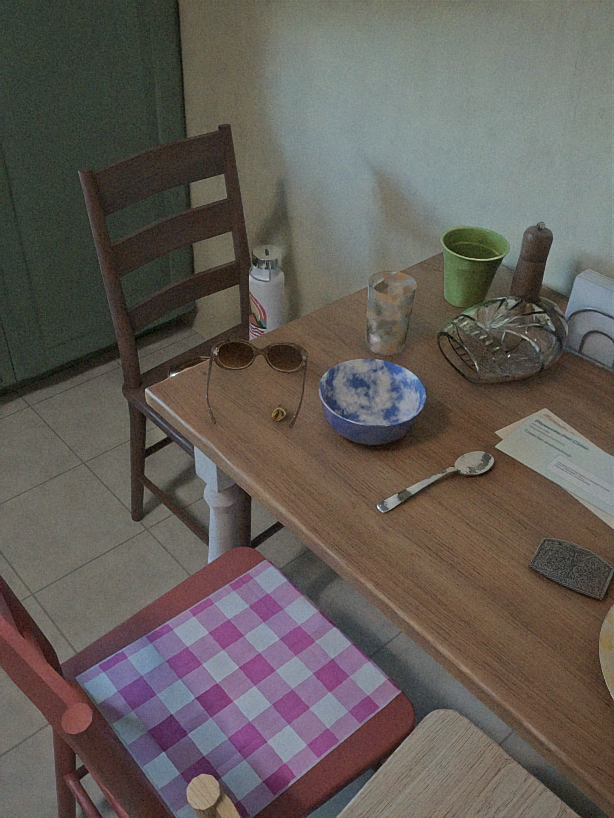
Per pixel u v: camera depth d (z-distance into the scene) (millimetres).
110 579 1859
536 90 1355
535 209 1454
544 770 1549
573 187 1378
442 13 1433
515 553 989
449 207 1605
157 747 1093
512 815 1041
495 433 1159
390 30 1535
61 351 2269
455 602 929
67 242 2103
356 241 1858
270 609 1271
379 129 1661
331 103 1735
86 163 2024
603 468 1108
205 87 2053
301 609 1272
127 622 1245
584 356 1306
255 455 1106
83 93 1925
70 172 2007
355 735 1117
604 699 841
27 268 2070
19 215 1980
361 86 1650
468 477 1088
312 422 1164
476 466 1103
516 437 1152
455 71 1462
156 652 1205
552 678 858
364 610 1818
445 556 981
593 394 1237
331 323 1361
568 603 934
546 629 905
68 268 2146
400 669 1706
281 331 1338
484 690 849
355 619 1799
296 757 1089
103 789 1052
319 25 1668
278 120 1891
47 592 1825
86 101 1940
